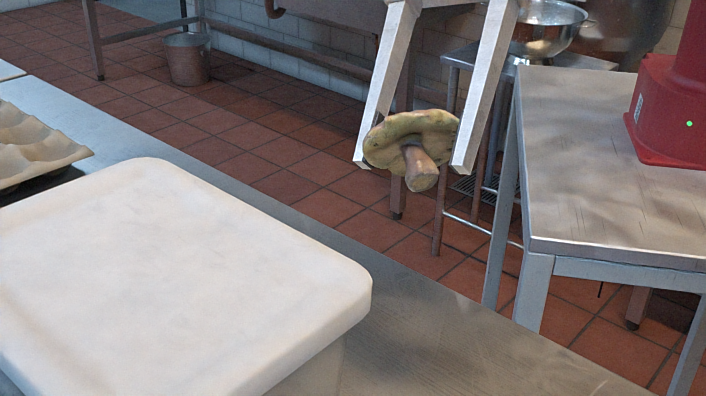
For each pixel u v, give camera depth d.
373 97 0.397
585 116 0.813
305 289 0.344
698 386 1.620
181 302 0.333
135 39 3.745
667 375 1.649
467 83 2.654
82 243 0.374
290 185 2.401
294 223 0.579
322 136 2.746
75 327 0.316
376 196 2.348
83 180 0.426
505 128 2.615
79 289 0.340
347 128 2.816
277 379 0.303
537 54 1.642
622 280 0.595
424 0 0.436
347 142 2.704
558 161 0.711
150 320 0.322
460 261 2.033
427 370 0.435
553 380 0.430
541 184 0.669
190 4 3.641
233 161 2.546
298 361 0.311
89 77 3.245
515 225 2.209
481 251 2.079
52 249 0.369
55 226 0.388
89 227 0.388
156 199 0.416
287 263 0.363
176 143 2.665
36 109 0.770
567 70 0.948
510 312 1.837
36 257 0.362
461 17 2.562
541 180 0.676
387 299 0.495
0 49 3.558
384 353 0.448
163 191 0.424
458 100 2.621
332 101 3.057
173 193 0.422
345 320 0.330
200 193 0.415
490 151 2.338
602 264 0.591
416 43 1.932
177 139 2.695
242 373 0.288
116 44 3.666
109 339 0.310
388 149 0.373
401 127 0.358
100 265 0.358
